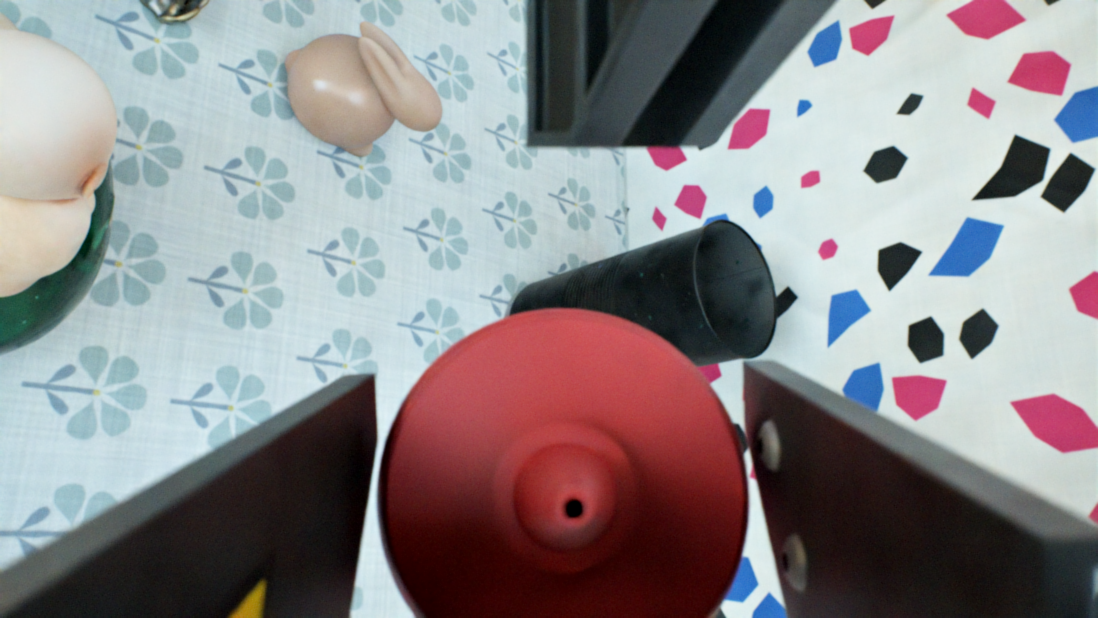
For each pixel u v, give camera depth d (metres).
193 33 0.544
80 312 0.460
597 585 0.095
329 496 0.093
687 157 0.776
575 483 0.066
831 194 0.652
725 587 0.094
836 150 0.657
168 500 0.057
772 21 0.082
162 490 0.060
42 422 0.436
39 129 0.270
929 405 0.561
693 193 0.761
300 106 0.558
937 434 0.553
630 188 0.826
